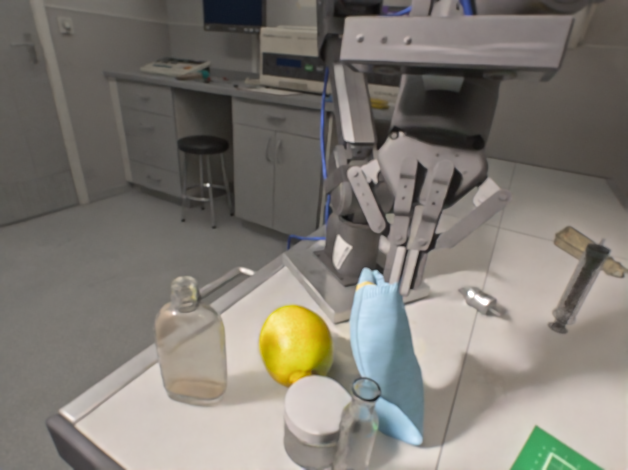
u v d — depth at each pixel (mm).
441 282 566
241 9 2194
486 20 195
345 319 459
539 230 788
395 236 281
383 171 291
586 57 1688
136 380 358
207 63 2530
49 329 1504
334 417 281
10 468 1016
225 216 2653
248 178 2236
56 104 2307
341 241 499
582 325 495
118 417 322
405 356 291
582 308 532
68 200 2548
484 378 396
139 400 339
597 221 867
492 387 386
